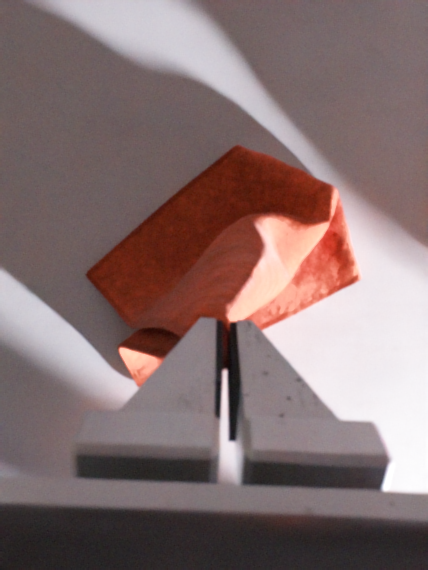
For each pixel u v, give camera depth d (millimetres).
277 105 344
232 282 183
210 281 198
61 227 347
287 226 319
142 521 59
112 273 349
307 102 345
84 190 345
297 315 360
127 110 341
